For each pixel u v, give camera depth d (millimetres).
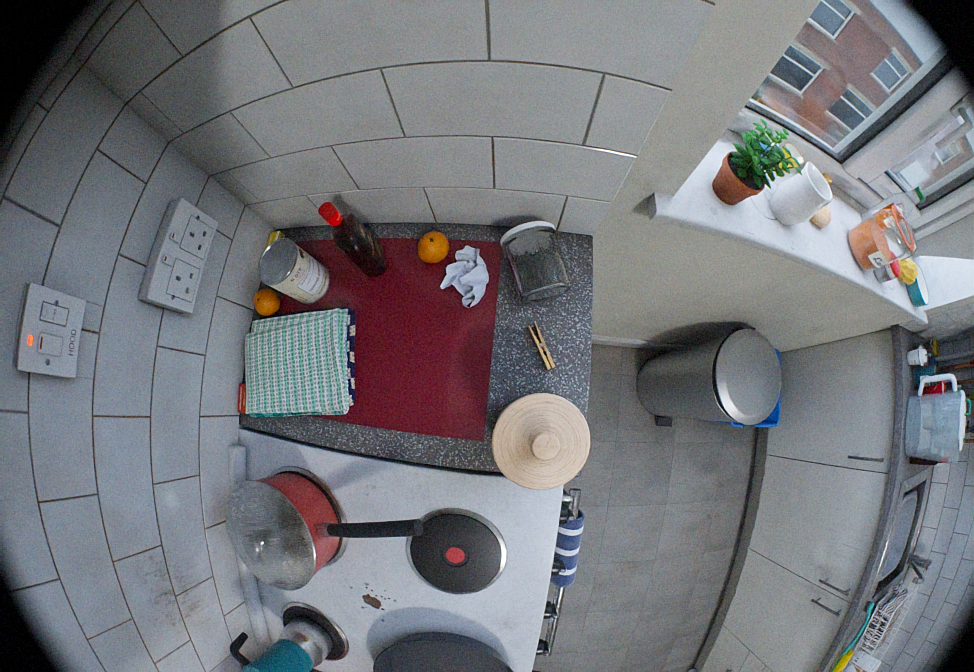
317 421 468
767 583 880
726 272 545
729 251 463
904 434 430
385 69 204
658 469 1318
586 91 223
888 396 524
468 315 485
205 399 380
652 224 442
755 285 568
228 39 116
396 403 469
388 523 344
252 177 341
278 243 395
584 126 269
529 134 293
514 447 324
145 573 187
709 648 1088
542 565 432
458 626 417
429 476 454
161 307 280
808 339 872
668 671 1130
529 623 417
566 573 538
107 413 188
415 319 486
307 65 181
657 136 265
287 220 483
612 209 424
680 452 1326
